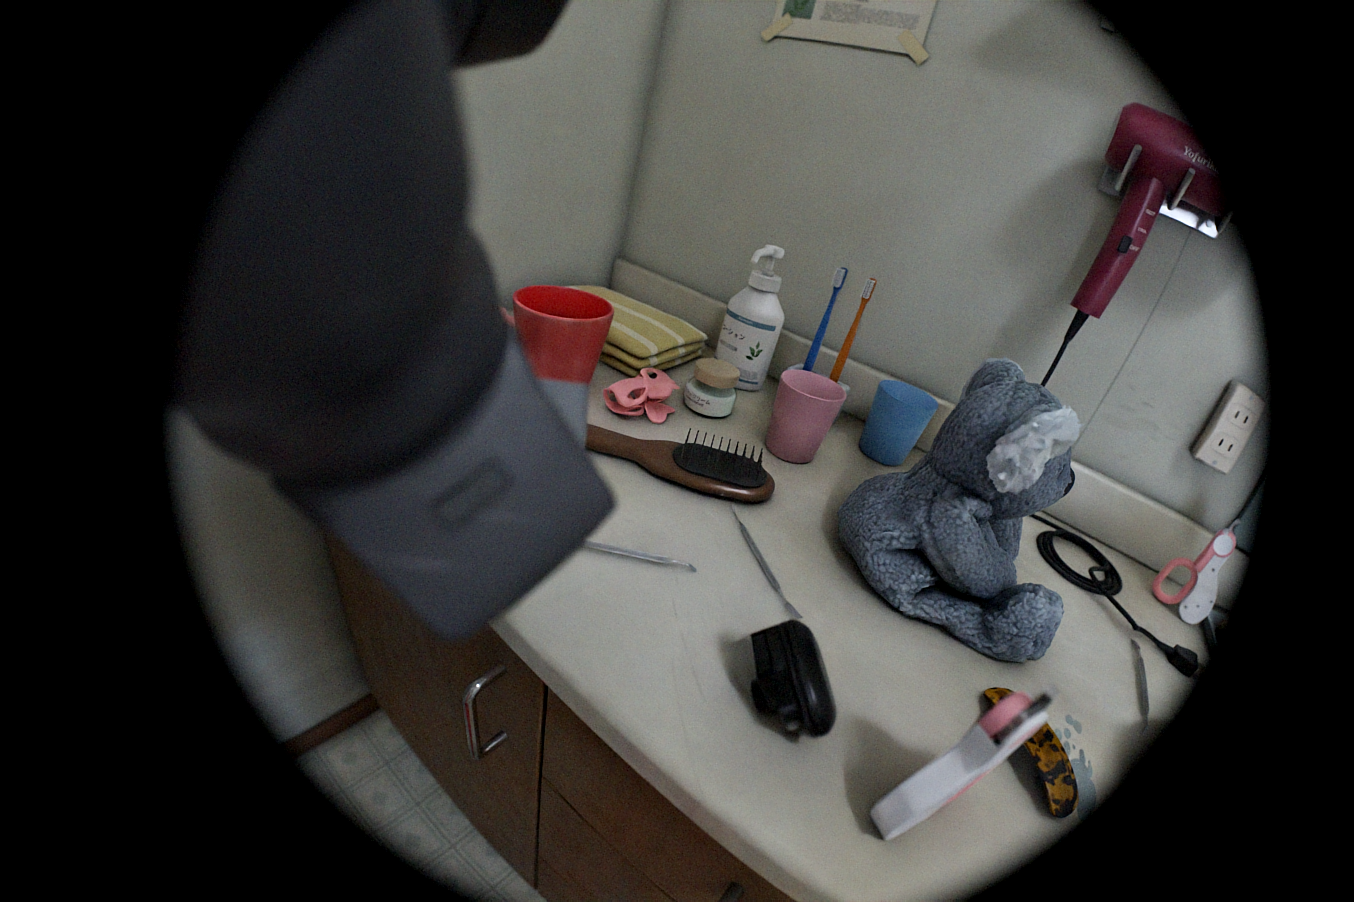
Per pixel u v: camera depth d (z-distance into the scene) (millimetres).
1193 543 467
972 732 194
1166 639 395
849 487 508
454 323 104
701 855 262
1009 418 318
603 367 617
